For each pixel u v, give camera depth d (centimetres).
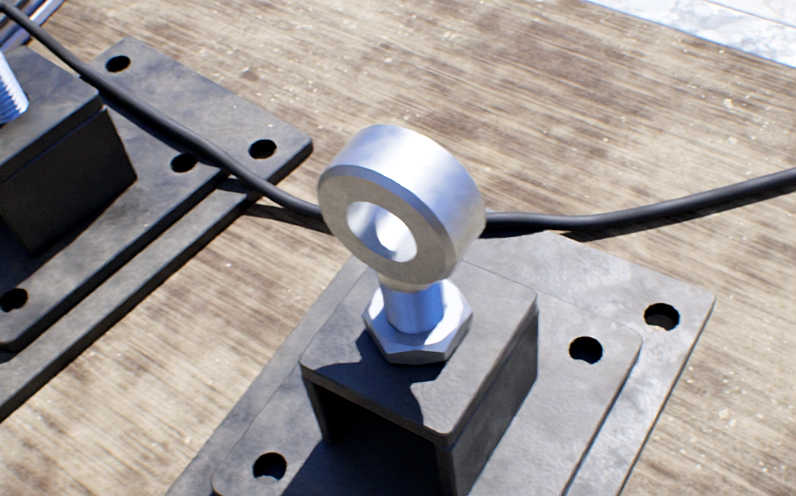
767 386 35.3
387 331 29.2
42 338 39.5
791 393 35.0
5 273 40.9
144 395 38.2
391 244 26.6
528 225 39.8
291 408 35.2
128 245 41.1
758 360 36.0
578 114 45.1
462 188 24.4
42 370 38.6
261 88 48.8
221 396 37.7
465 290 31.1
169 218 42.3
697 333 36.1
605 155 43.3
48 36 48.6
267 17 52.4
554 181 42.7
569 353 36.1
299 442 34.3
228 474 33.8
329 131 46.3
